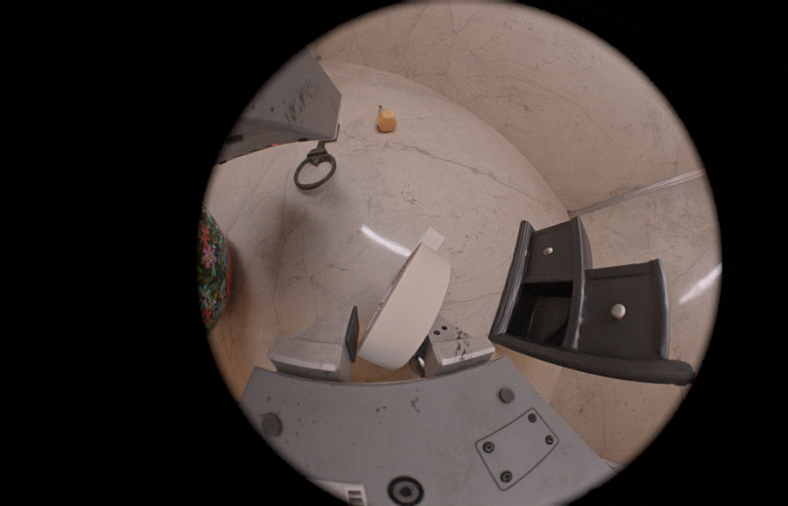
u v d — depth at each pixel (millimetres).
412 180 162
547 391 272
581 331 103
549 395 280
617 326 74
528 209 296
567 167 332
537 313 211
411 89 182
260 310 50
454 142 213
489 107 250
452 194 190
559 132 243
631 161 171
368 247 127
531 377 232
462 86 203
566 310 174
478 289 189
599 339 83
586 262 147
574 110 164
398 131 157
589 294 115
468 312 176
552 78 116
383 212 139
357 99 118
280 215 73
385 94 147
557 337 146
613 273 98
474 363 58
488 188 233
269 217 64
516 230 254
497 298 204
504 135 322
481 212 213
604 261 336
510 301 194
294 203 83
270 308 59
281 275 72
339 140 110
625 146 151
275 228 70
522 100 203
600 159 241
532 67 109
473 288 185
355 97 115
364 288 120
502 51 91
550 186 434
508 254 231
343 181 116
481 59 122
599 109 120
